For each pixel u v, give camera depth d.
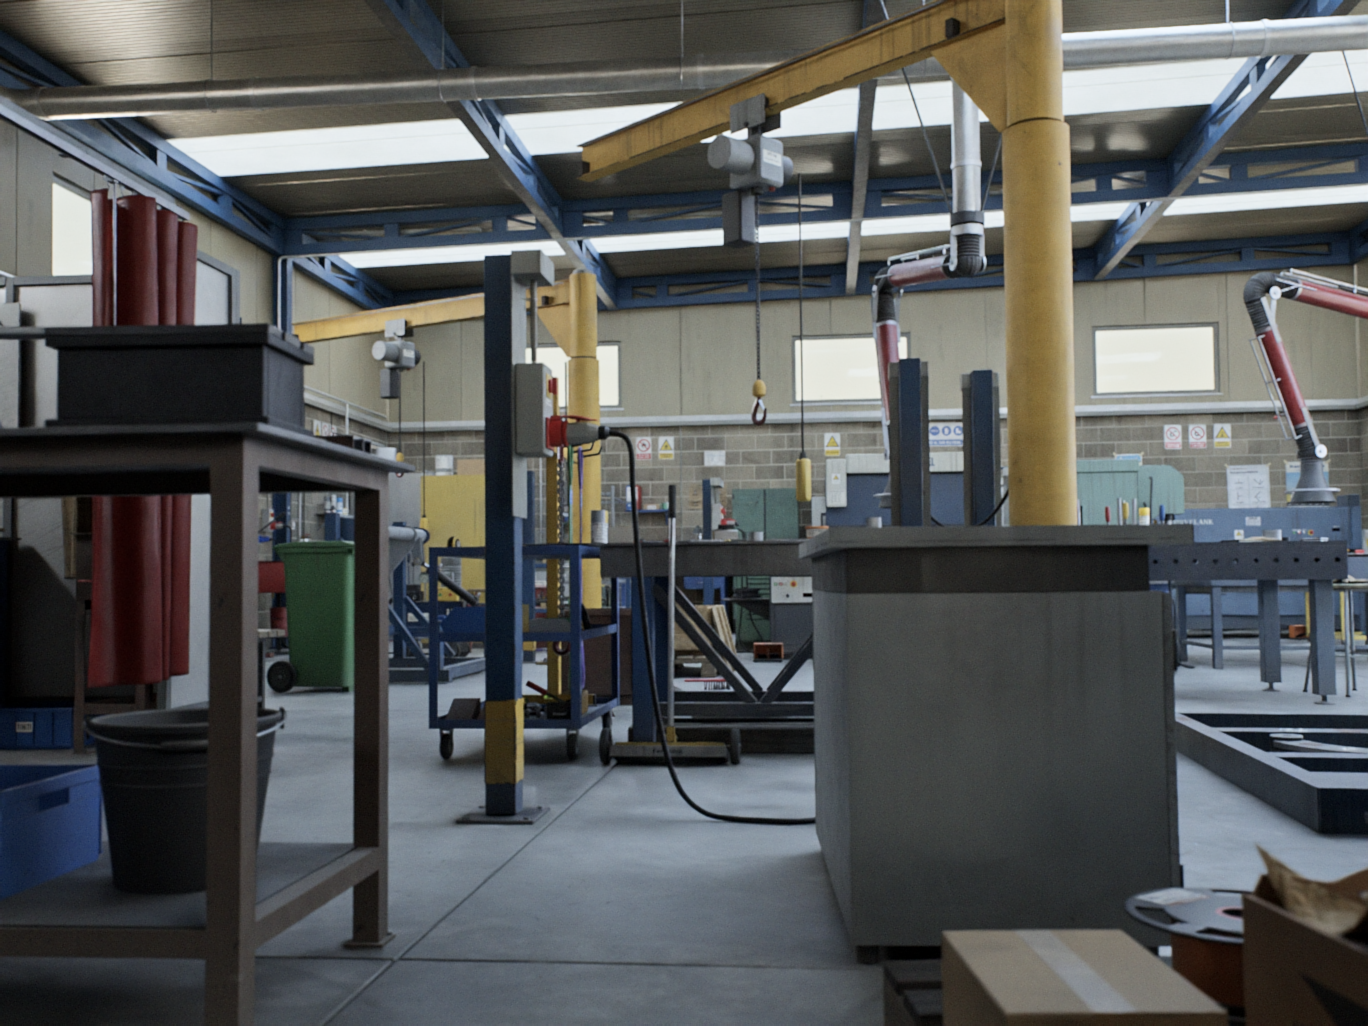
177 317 5.093
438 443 17.411
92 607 4.579
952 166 8.124
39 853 2.115
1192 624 13.964
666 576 4.906
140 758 2.015
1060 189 5.288
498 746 3.640
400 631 8.694
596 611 6.951
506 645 3.652
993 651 2.231
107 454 1.880
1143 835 2.207
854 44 6.133
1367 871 1.293
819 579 2.946
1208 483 16.298
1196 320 16.429
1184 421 16.362
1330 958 1.136
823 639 2.866
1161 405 16.383
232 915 1.830
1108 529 2.206
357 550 2.423
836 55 6.212
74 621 5.841
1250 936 1.269
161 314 4.932
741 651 11.938
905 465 5.483
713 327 17.100
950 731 2.228
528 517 10.806
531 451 3.651
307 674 8.048
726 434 16.990
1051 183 5.274
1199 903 1.782
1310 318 16.281
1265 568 6.691
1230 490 16.262
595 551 5.171
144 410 1.931
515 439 3.660
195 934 1.835
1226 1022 1.280
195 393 1.928
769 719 5.134
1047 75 5.318
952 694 2.230
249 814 1.862
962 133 8.075
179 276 5.094
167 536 4.901
